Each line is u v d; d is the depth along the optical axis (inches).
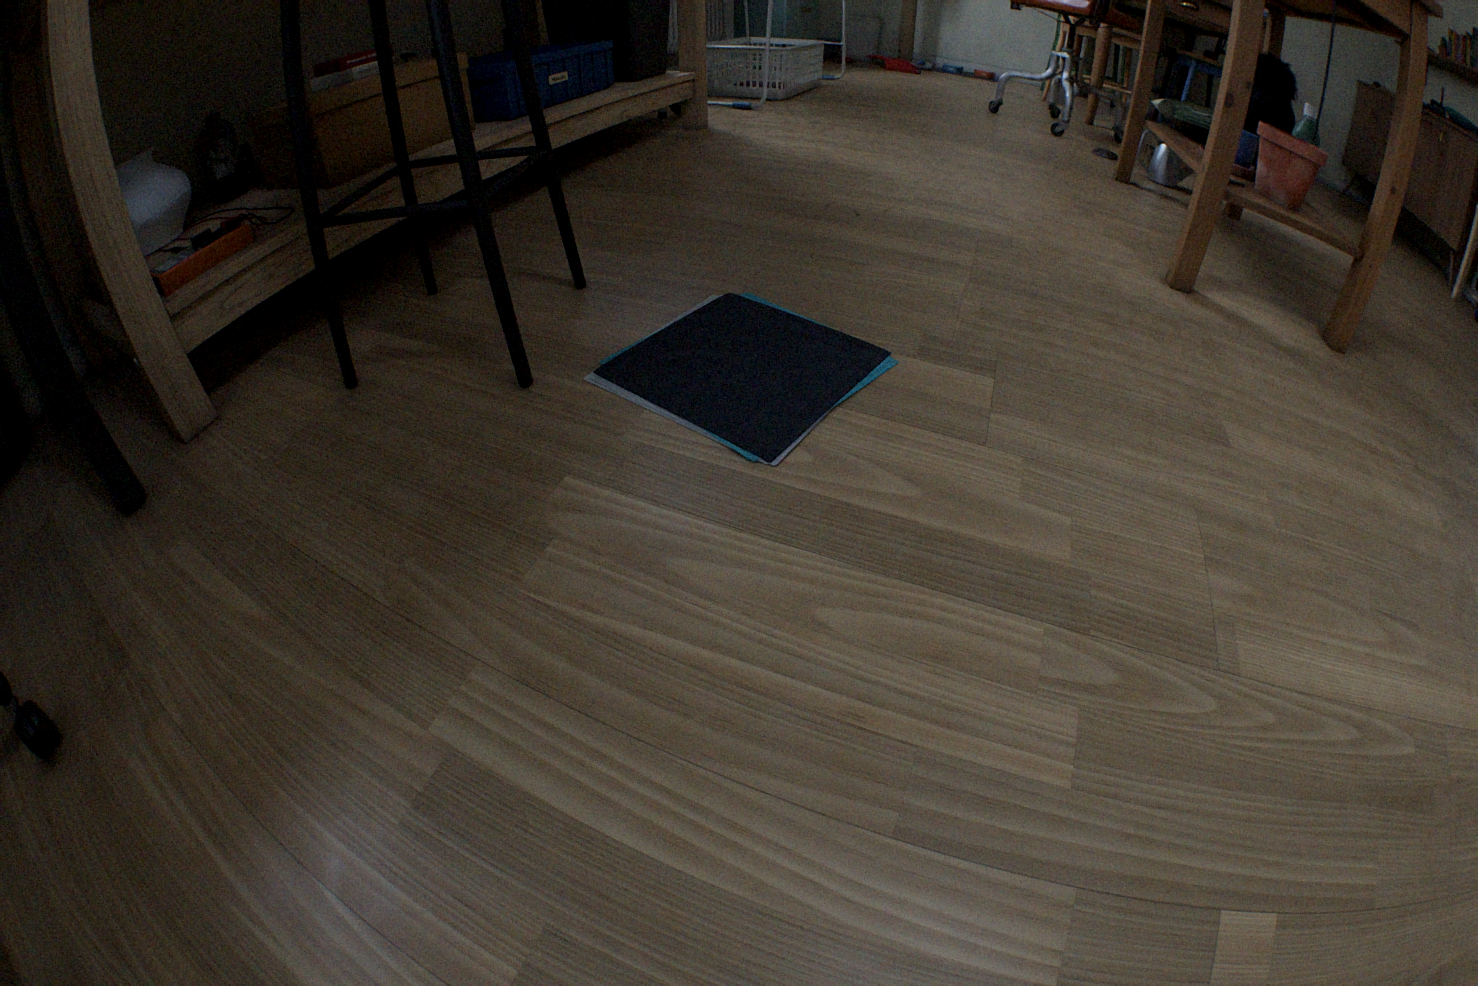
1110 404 25.14
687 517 20.38
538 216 42.90
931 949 10.61
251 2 32.50
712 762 14.23
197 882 10.08
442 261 37.44
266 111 29.58
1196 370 27.65
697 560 19.03
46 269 24.81
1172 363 28.05
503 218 43.11
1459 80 40.66
